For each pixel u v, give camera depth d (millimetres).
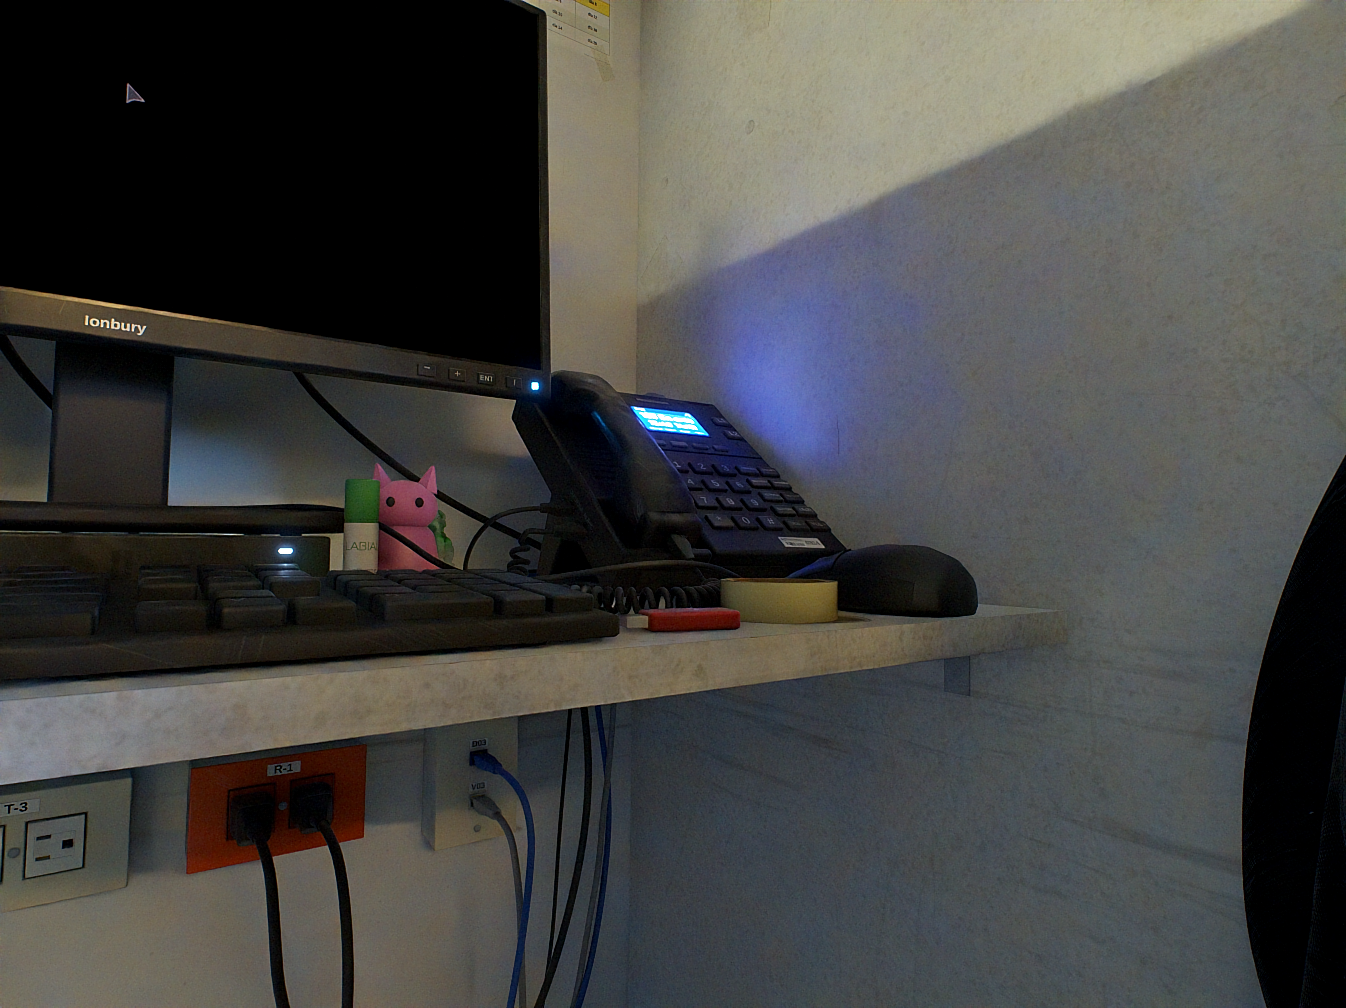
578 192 770
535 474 730
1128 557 401
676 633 298
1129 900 394
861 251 558
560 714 736
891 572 383
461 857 673
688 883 694
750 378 653
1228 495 366
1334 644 284
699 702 692
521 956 554
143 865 539
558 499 521
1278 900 304
